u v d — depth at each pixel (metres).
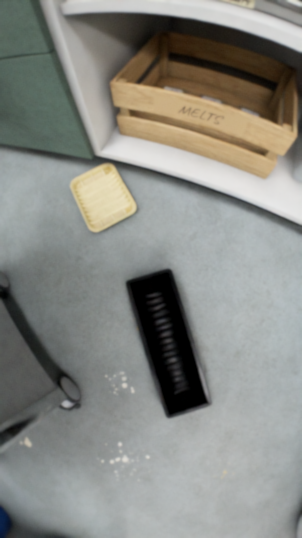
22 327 0.544
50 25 0.197
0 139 0.522
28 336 0.540
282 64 0.399
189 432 0.494
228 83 0.526
